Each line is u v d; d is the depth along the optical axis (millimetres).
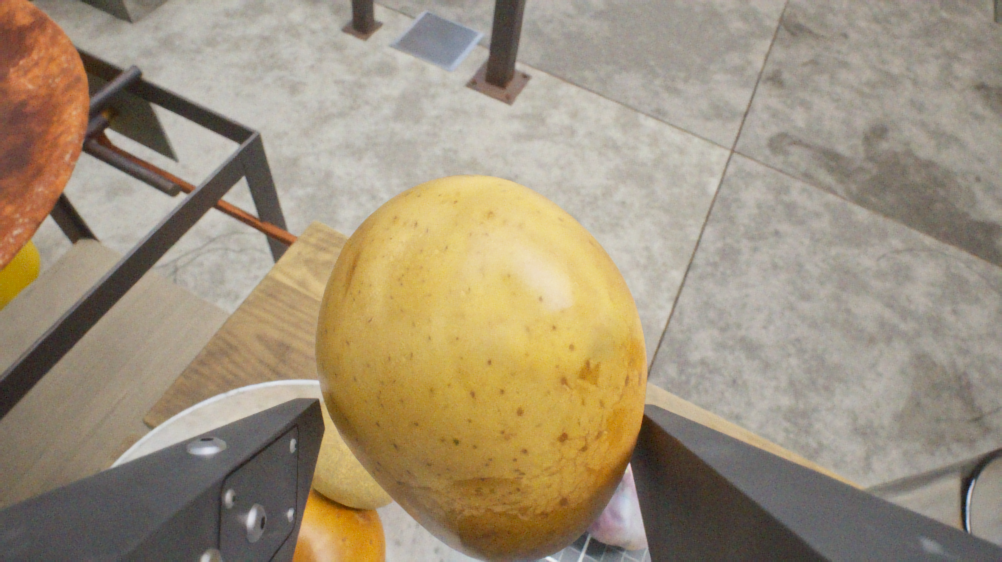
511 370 95
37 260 1209
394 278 103
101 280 453
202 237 1302
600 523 297
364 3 1632
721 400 1236
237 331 364
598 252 108
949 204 1629
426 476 110
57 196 423
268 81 1578
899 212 1589
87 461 846
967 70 1992
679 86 1760
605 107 1673
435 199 110
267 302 377
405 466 111
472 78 1665
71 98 472
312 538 243
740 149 1646
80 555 58
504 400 97
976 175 1708
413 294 100
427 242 103
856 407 1262
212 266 1267
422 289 99
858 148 1708
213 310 993
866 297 1423
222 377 348
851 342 1349
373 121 1543
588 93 1696
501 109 1621
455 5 1845
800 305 1388
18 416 867
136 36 1615
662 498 116
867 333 1367
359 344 107
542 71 1726
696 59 1839
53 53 500
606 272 106
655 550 119
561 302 96
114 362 927
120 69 574
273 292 381
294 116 1522
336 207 1385
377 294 105
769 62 1876
